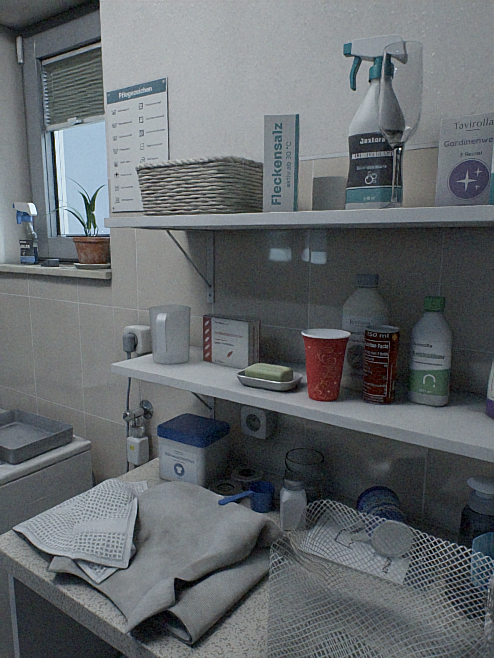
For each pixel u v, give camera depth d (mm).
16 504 1207
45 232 1709
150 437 1349
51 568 759
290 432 1080
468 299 832
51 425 1420
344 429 1003
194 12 1067
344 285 958
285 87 970
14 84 1672
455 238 830
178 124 1137
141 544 841
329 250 965
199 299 1176
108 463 1475
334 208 864
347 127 910
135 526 860
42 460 1257
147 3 1138
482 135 696
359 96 889
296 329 1034
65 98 1598
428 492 921
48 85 1625
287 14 946
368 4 858
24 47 1628
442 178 735
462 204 723
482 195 706
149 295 1272
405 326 900
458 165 719
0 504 1173
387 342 760
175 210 981
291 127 763
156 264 1241
